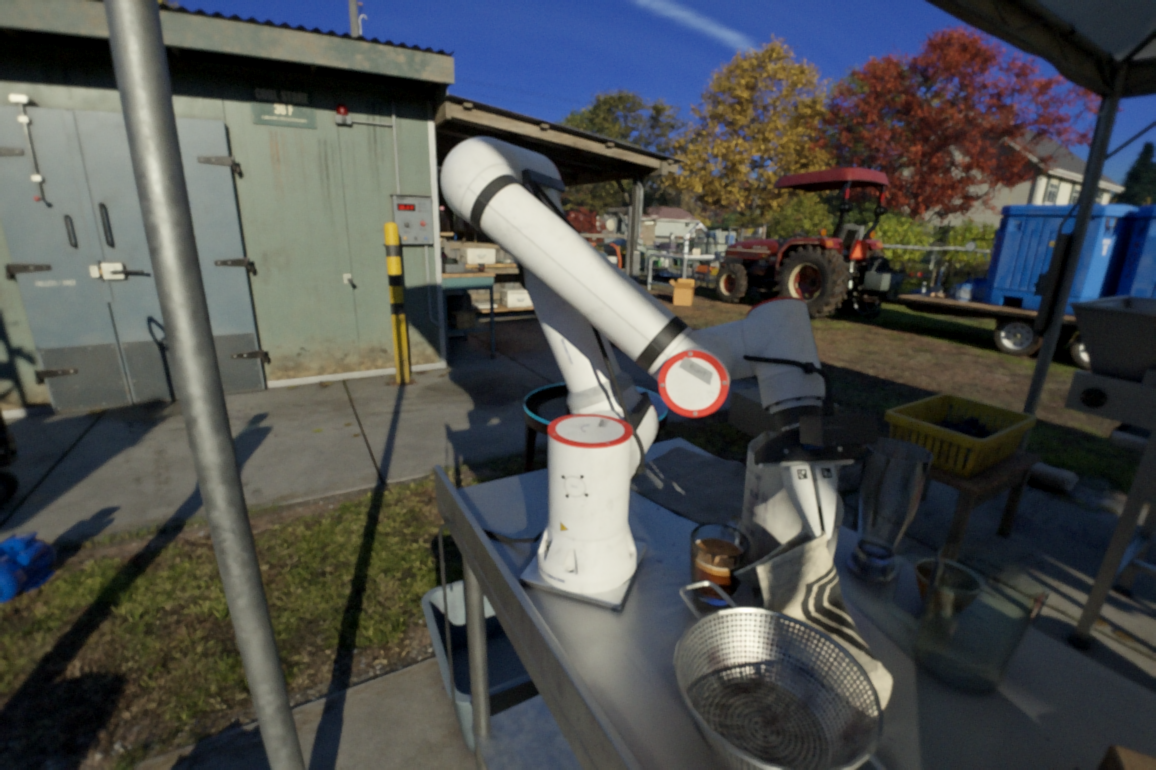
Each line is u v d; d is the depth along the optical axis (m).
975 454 1.954
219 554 0.839
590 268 0.598
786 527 0.714
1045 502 2.662
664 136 35.621
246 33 3.143
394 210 4.283
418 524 2.353
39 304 3.301
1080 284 5.579
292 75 3.757
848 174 7.747
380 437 3.308
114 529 2.215
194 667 1.526
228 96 3.590
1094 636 1.731
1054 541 2.307
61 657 1.523
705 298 10.753
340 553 2.118
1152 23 1.977
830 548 0.661
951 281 16.602
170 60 3.379
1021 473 2.216
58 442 3.070
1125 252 5.612
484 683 1.048
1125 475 2.970
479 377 4.692
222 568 0.848
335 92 3.919
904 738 0.494
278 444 3.155
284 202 3.949
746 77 26.367
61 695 1.395
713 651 0.560
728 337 0.665
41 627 1.640
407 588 1.917
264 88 3.675
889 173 24.798
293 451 3.064
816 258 8.135
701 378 0.573
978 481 1.978
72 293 3.377
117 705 1.387
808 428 0.556
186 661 1.532
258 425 3.442
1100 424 3.847
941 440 2.099
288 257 4.065
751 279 10.258
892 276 7.893
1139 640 1.707
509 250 0.630
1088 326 1.562
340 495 2.596
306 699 1.459
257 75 3.650
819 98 22.920
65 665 1.493
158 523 2.277
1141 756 0.400
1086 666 0.578
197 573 1.955
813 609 0.641
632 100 35.347
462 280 4.997
